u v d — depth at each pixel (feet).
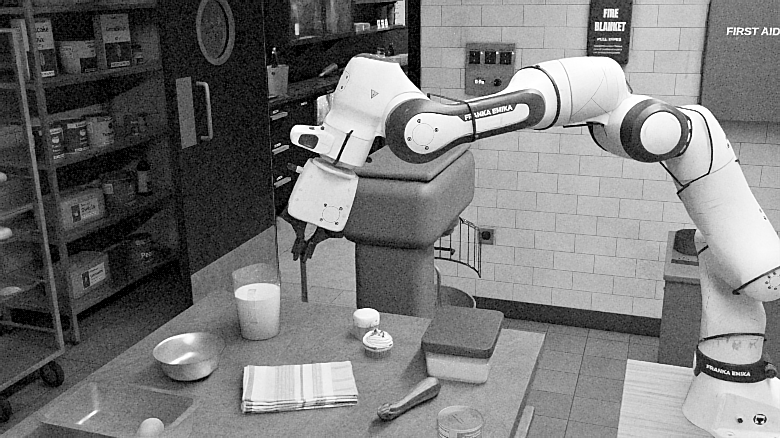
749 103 10.584
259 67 13.589
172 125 11.379
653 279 12.216
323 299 14.115
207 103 11.806
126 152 14.953
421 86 12.592
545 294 12.895
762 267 4.172
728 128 11.222
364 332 5.789
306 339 5.858
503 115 3.866
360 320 5.769
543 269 12.782
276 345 5.766
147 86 14.363
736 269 4.273
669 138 3.971
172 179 14.579
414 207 6.402
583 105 4.075
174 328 6.075
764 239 4.241
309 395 4.954
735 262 4.277
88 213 12.697
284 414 4.833
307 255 4.229
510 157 12.431
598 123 4.241
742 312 4.561
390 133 3.784
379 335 5.540
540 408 10.399
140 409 4.767
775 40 10.263
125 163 15.036
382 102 3.985
